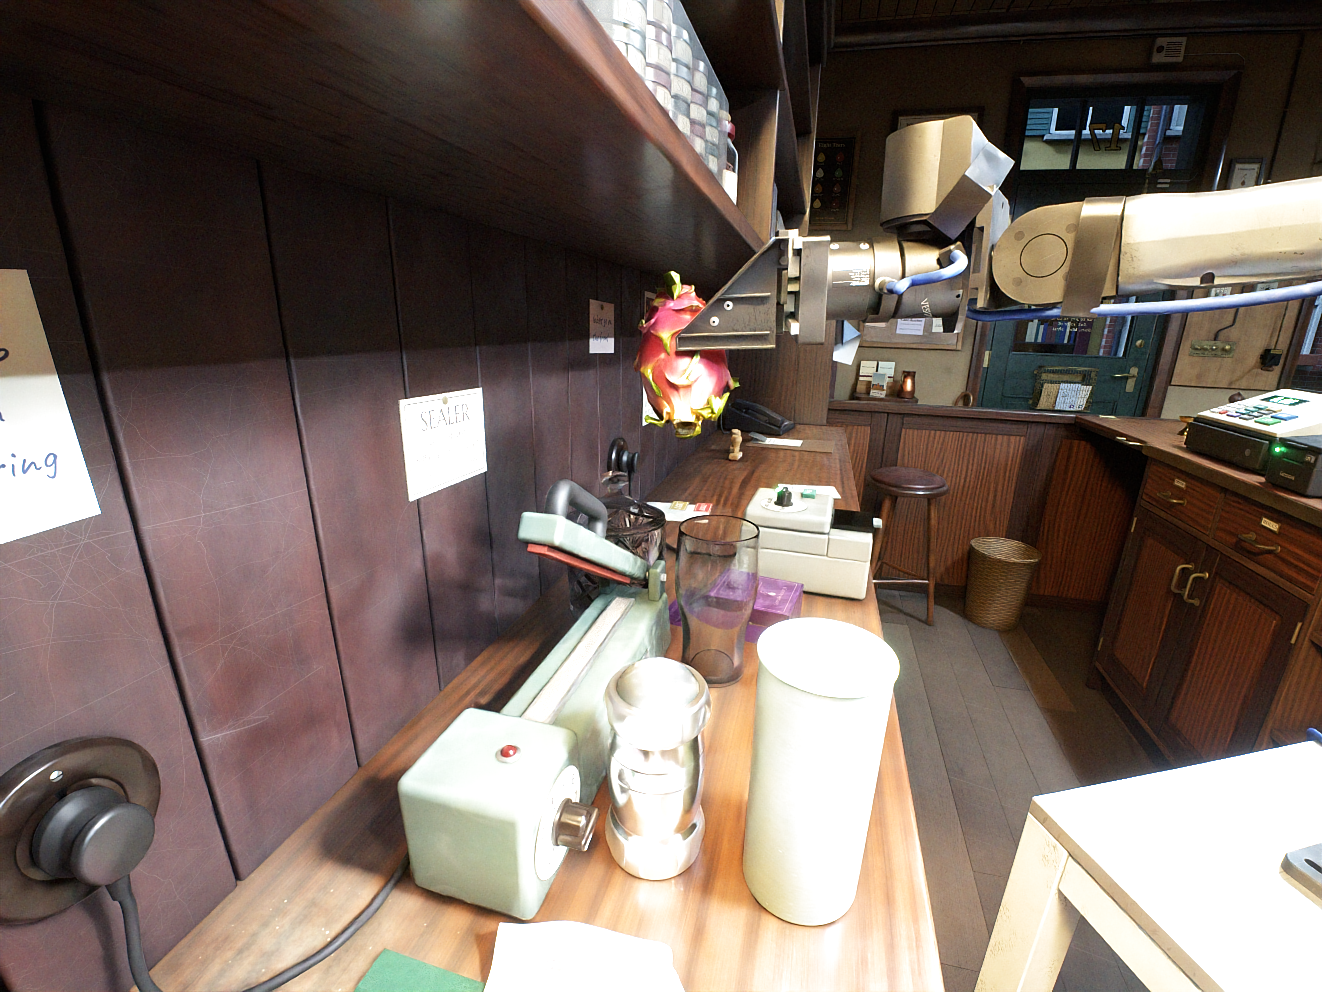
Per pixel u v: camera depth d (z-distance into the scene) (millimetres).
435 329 497
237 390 329
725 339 417
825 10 1454
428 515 513
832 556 749
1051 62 3087
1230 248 300
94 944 276
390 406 454
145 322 279
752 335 414
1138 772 1673
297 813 398
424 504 506
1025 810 1540
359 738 453
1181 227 310
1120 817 434
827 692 292
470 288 540
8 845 232
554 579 791
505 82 216
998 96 3196
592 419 870
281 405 359
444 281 502
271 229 340
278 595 370
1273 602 1274
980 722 1894
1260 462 1414
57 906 250
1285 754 498
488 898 338
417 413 483
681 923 345
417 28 175
